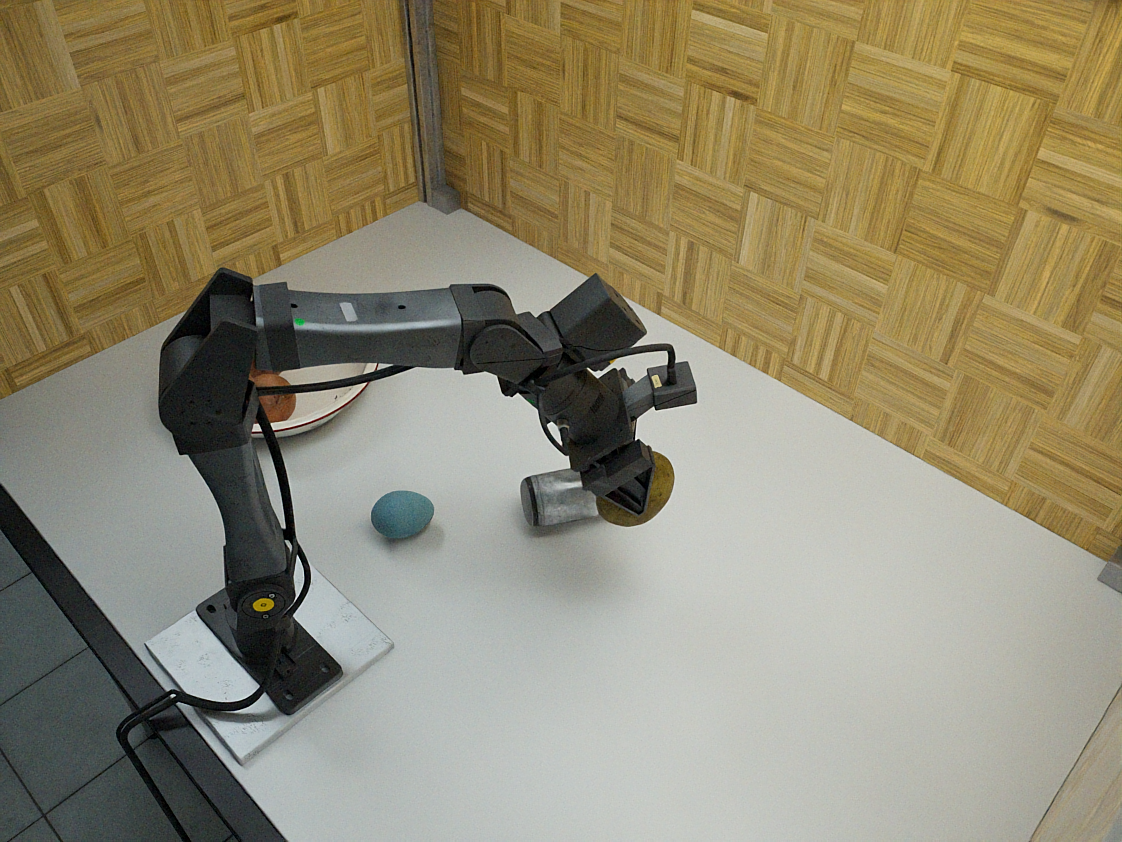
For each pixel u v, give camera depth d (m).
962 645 1.064
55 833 1.777
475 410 1.351
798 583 1.128
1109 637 1.071
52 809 1.811
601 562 1.150
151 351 1.447
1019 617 1.092
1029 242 1.025
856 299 1.229
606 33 1.305
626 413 0.911
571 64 1.382
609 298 0.830
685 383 0.904
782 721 0.994
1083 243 0.983
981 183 1.031
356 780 0.944
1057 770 0.953
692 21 1.194
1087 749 0.935
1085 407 1.073
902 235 1.133
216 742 0.973
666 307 1.498
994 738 0.979
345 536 1.178
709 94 1.233
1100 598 1.112
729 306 1.399
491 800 0.930
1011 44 0.936
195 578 1.128
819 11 1.065
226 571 0.957
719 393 1.381
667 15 1.217
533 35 1.407
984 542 1.175
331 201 1.632
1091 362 1.042
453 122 1.652
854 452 1.292
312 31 1.442
